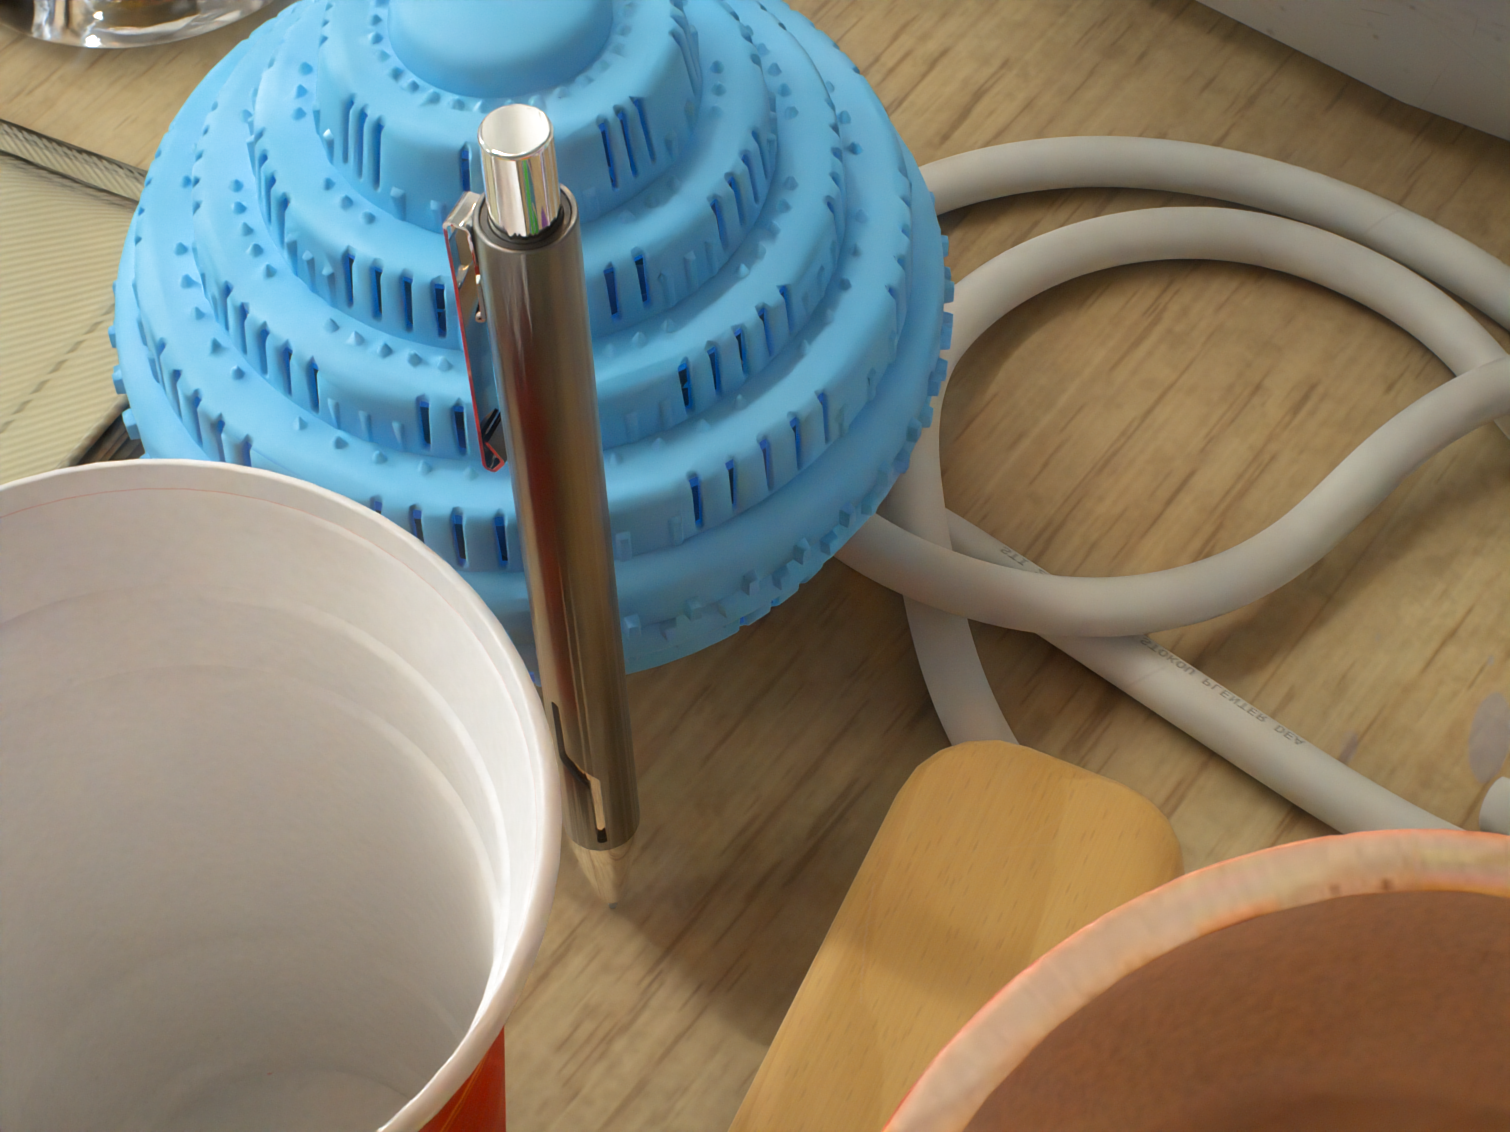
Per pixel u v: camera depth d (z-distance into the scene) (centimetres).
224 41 44.4
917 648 37.0
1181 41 44.2
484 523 30.4
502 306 25.0
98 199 41.8
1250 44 44.2
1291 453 39.6
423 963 31.0
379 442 30.8
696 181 30.5
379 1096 34.0
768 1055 31.0
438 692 26.3
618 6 30.4
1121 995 15.8
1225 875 15.3
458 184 29.6
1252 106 43.4
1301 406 40.1
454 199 29.7
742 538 31.4
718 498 31.0
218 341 31.6
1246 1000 16.9
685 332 30.6
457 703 26.0
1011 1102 16.1
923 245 33.7
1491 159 42.8
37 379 39.4
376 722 27.6
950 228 42.0
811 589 38.4
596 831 33.1
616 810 32.7
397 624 26.2
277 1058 33.9
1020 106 43.4
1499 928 15.9
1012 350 40.7
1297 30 42.6
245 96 32.6
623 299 30.3
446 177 29.5
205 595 27.0
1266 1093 17.8
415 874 29.4
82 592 26.9
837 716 37.2
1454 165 42.7
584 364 26.0
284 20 33.3
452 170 29.5
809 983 31.4
